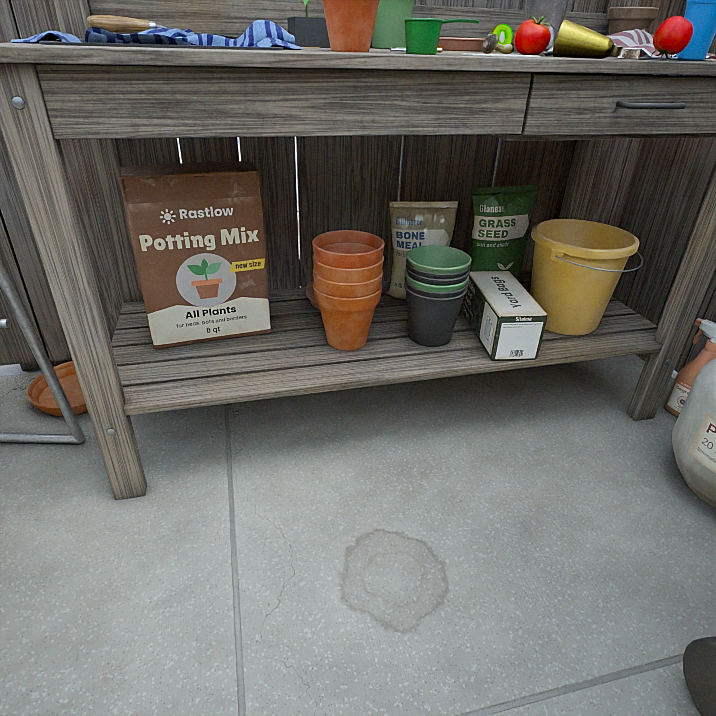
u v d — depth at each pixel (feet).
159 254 3.678
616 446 4.404
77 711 2.591
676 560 3.446
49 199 2.658
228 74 2.580
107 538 3.472
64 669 2.758
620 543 3.551
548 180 5.373
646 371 4.502
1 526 3.531
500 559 3.415
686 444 3.800
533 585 3.259
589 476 4.091
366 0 2.730
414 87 2.818
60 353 5.075
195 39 3.153
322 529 3.583
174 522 3.599
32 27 3.773
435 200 5.187
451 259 4.152
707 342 4.422
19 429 4.380
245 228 3.790
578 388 5.125
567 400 4.949
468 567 3.357
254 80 2.620
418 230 4.590
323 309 3.926
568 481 4.038
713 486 3.647
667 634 3.012
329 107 2.768
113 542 3.446
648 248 5.469
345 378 3.763
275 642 2.911
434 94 2.862
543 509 3.790
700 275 3.988
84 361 3.150
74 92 2.467
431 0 4.286
